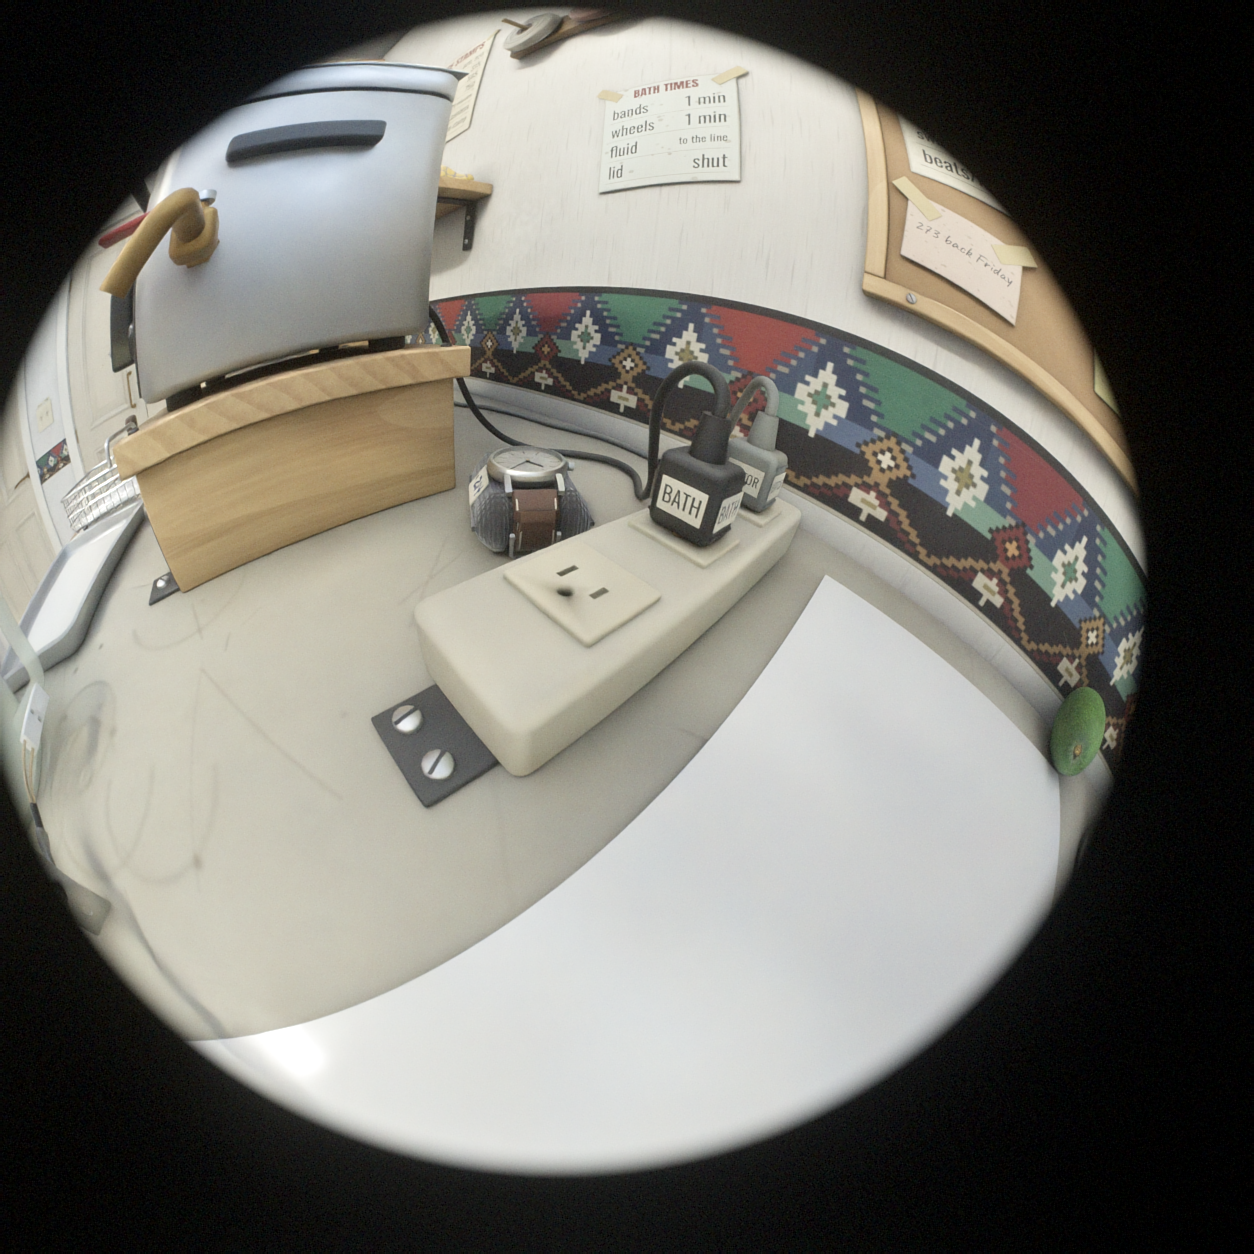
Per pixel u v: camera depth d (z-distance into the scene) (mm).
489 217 319
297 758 90
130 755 65
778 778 97
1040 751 79
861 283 132
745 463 158
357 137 59
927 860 62
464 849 80
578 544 128
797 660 137
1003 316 56
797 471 235
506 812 89
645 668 112
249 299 93
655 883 74
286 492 157
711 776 98
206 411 99
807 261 150
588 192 225
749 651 143
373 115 54
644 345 282
